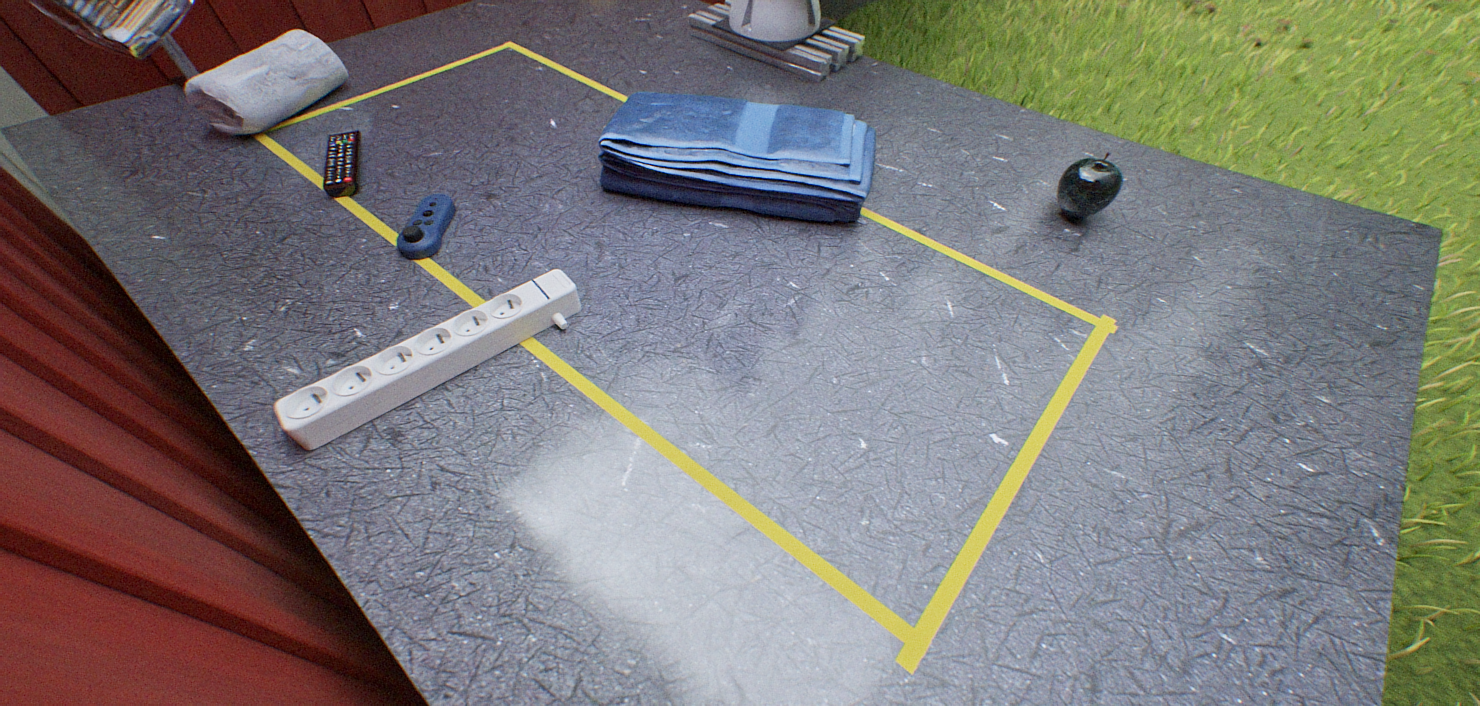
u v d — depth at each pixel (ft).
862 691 1.509
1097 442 2.010
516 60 3.982
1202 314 2.420
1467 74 8.942
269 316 2.374
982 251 2.680
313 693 1.734
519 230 2.757
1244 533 1.804
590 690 1.505
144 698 1.040
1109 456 1.975
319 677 1.855
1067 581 1.699
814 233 2.756
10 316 2.062
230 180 2.997
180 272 2.539
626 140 2.699
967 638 1.595
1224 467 1.952
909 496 1.872
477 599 1.651
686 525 1.802
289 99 3.304
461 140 3.290
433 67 3.894
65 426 1.600
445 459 1.946
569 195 2.947
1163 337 2.335
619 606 1.642
